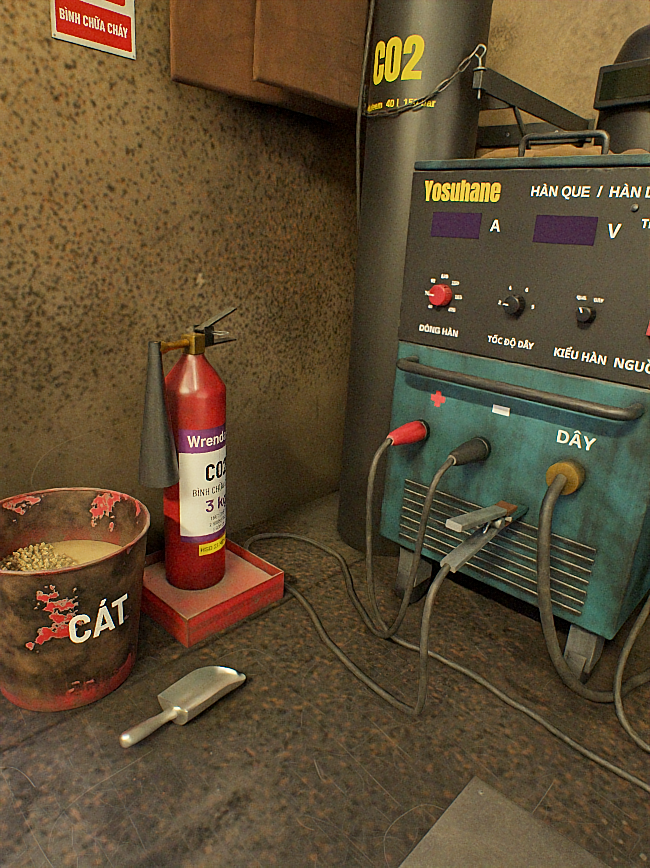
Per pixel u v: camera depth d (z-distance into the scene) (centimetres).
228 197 117.7
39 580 76.9
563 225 79.8
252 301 129.3
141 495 120.9
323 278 143.8
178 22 95.5
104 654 87.3
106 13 91.8
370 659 102.8
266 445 144.2
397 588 117.2
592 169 76.1
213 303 121.8
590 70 138.9
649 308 74.8
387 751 84.2
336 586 123.8
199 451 103.8
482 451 92.3
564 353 83.3
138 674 95.7
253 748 83.3
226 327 125.9
